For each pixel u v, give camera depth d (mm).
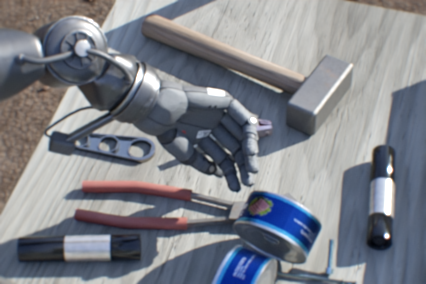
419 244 1093
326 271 1061
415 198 1136
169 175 1161
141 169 1168
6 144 2221
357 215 1120
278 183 1152
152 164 1173
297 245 1012
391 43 1309
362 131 1205
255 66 1240
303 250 1019
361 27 1331
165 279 1065
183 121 1051
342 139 1197
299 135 1202
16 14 2510
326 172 1163
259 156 1180
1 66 921
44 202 1136
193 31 1286
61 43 945
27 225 1114
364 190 1144
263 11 1353
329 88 1197
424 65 1281
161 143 1055
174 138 1053
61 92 2323
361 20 1340
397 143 1192
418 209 1125
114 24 1337
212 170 1106
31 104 2302
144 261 1081
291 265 1076
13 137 2234
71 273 1070
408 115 1223
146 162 1175
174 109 1012
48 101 2305
